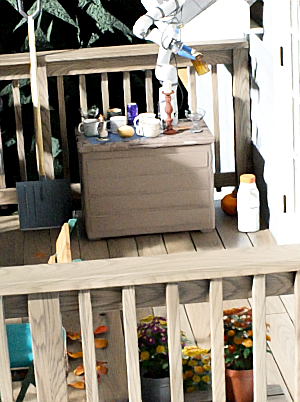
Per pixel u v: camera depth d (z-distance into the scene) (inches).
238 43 254.65
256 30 236.82
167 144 241.13
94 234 246.18
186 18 263.48
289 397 176.54
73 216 263.33
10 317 130.65
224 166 309.81
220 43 254.36
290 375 183.58
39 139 251.57
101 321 207.52
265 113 242.97
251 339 141.05
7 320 209.73
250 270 129.84
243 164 264.24
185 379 150.21
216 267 129.32
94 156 240.92
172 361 132.89
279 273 132.30
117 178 242.72
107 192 243.44
